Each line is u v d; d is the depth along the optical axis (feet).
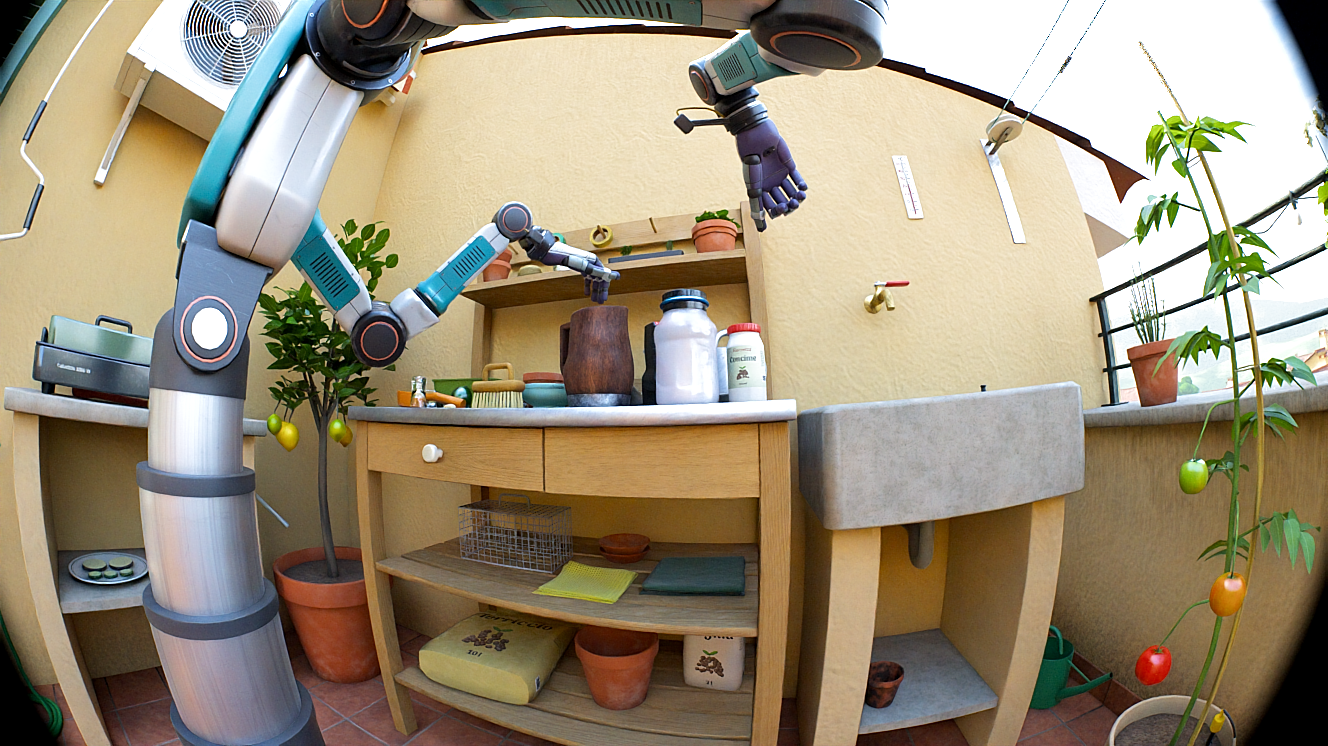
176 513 0.525
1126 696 0.977
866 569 1.937
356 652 2.646
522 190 4.470
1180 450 1.204
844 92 3.725
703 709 2.185
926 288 3.245
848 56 0.711
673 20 0.806
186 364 0.602
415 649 3.504
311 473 3.959
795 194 1.759
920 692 1.896
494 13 0.759
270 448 3.427
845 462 1.919
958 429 1.786
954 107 3.384
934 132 3.412
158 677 1.137
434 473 2.316
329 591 2.560
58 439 0.929
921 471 1.806
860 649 1.844
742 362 2.171
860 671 1.812
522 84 4.850
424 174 5.011
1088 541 2.065
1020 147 3.122
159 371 0.570
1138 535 1.481
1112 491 1.880
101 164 1.207
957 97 3.387
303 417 3.957
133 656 1.032
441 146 5.030
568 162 4.378
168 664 0.368
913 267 3.303
